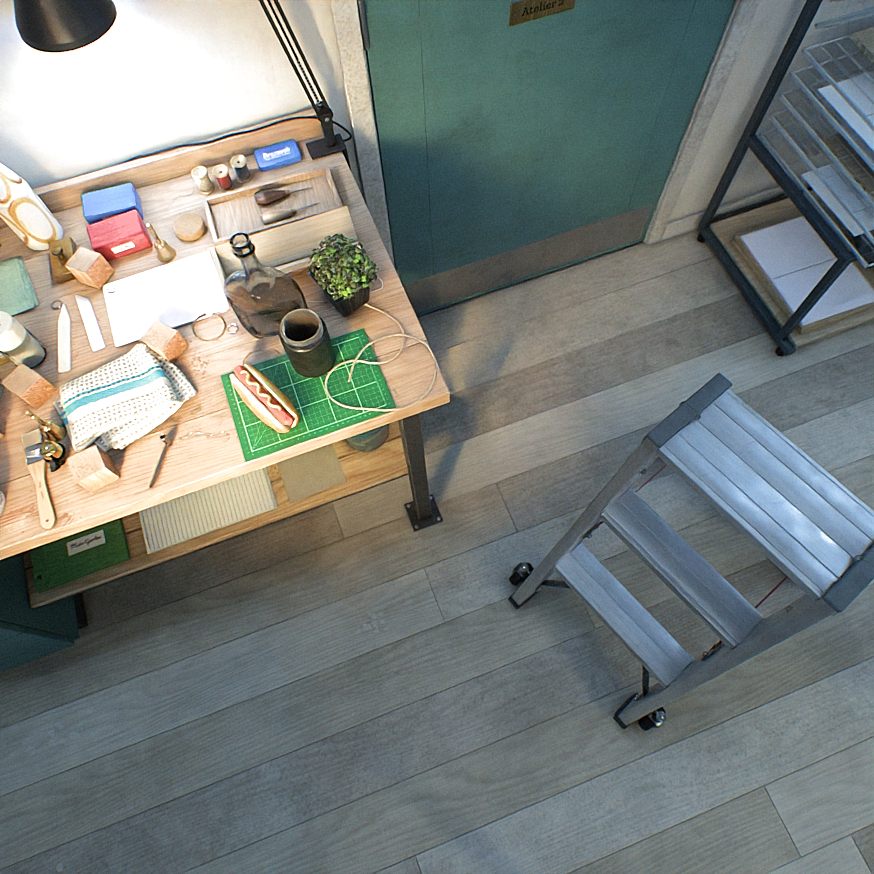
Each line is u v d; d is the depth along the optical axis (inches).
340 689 70.70
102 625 74.13
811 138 85.37
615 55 62.50
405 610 73.78
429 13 52.28
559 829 64.94
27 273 51.60
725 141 79.53
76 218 53.74
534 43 58.15
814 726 67.88
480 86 60.06
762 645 49.07
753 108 76.09
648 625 61.30
